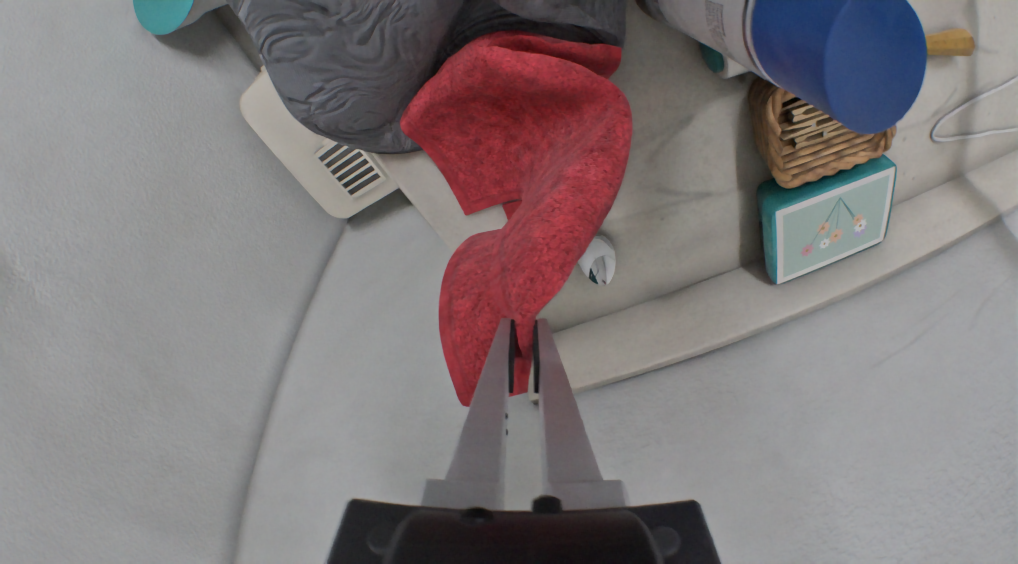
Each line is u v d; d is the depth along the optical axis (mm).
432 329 665
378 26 186
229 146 836
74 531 240
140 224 557
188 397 578
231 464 612
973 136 273
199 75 747
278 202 977
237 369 715
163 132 632
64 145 369
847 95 89
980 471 172
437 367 600
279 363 833
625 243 416
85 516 275
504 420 124
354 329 787
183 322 618
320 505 518
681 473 346
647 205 382
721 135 325
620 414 419
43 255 325
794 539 252
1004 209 258
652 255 429
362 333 763
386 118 273
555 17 204
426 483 91
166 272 603
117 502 349
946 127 280
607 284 459
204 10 597
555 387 135
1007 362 199
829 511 250
